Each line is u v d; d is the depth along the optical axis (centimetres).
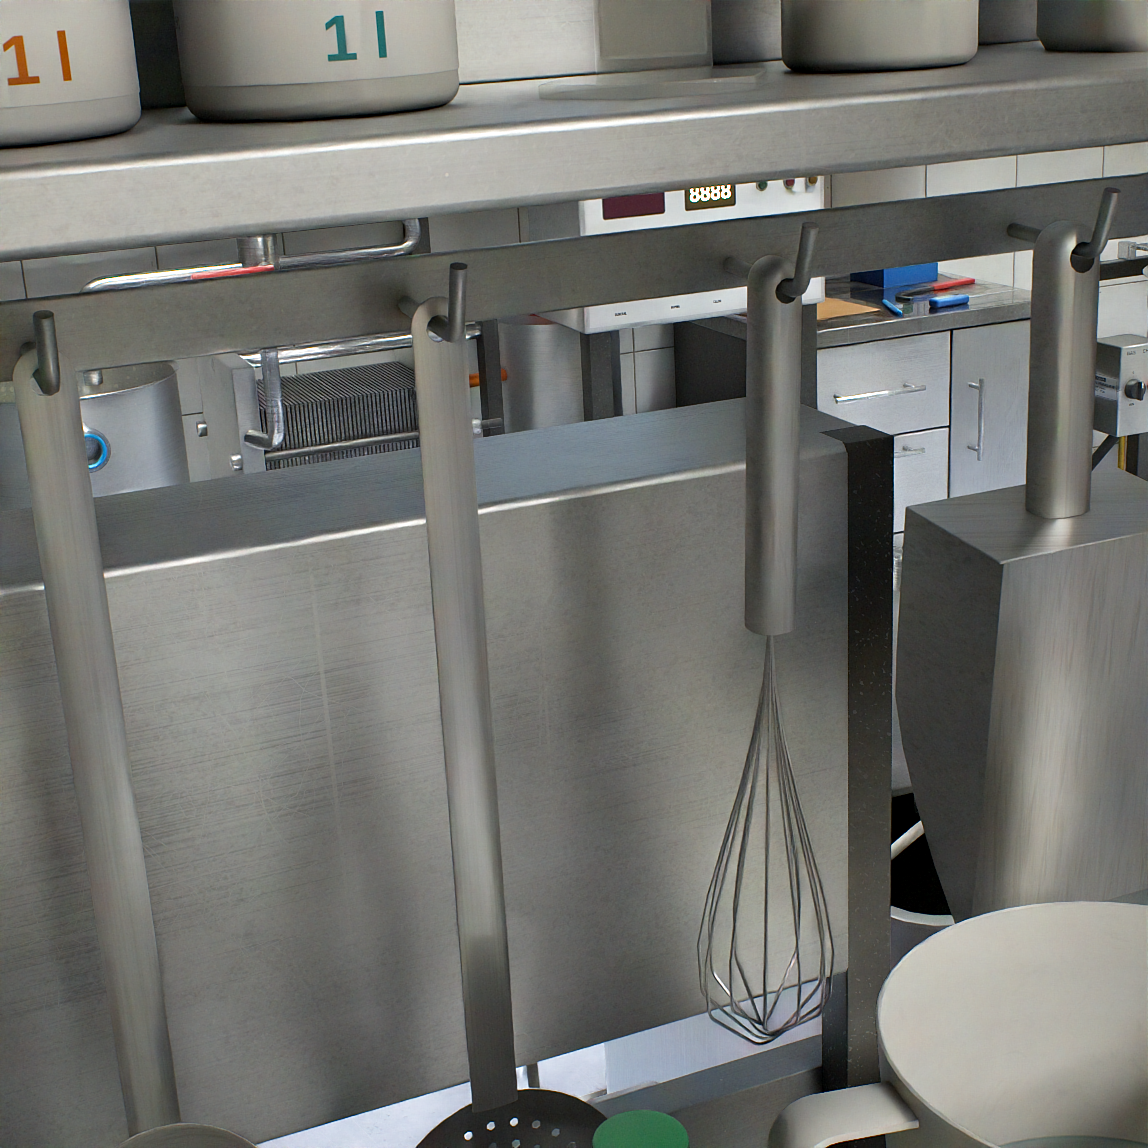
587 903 93.5
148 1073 73.1
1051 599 79.2
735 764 94.8
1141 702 84.0
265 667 82.5
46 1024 83.2
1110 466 435.8
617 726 91.2
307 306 70.0
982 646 80.7
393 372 317.4
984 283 372.1
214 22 55.0
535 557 86.6
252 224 48.7
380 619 84.2
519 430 335.5
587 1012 95.5
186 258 332.6
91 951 83.1
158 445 274.6
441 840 88.9
